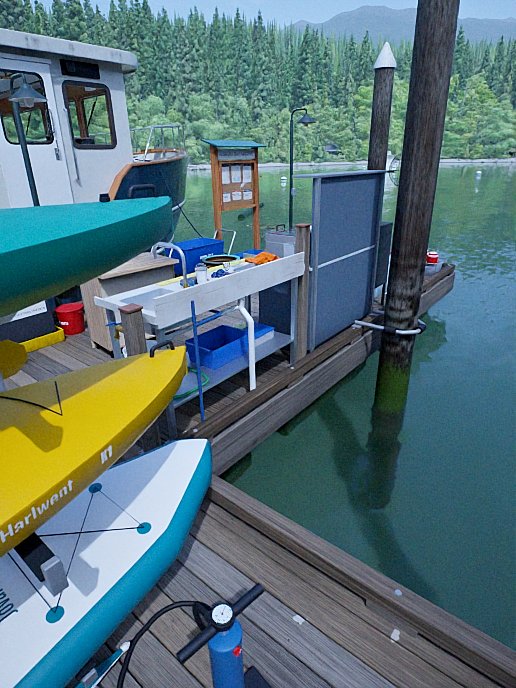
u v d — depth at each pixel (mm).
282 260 3120
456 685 1442
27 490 1023
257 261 3438
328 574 1800
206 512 2211
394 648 1564
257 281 2947
